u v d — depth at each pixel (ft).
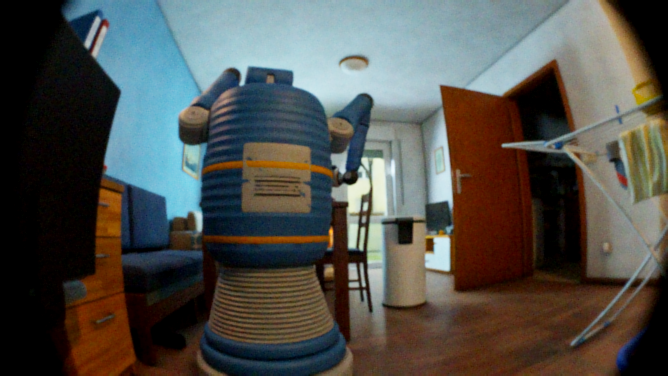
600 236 5.809
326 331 3.164
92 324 1.998
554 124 13.413
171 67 8.483
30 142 0.771
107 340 2.204
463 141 9.203
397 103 15.000
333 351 3.025
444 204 14.001
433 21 8.290
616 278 4.990
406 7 7.707
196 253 6.987
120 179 5.802
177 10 6.831
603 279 5.459
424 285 7.450
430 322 5.715
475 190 9.039
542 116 13.284
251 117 3.045
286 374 2.594
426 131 17.185
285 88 3.278
